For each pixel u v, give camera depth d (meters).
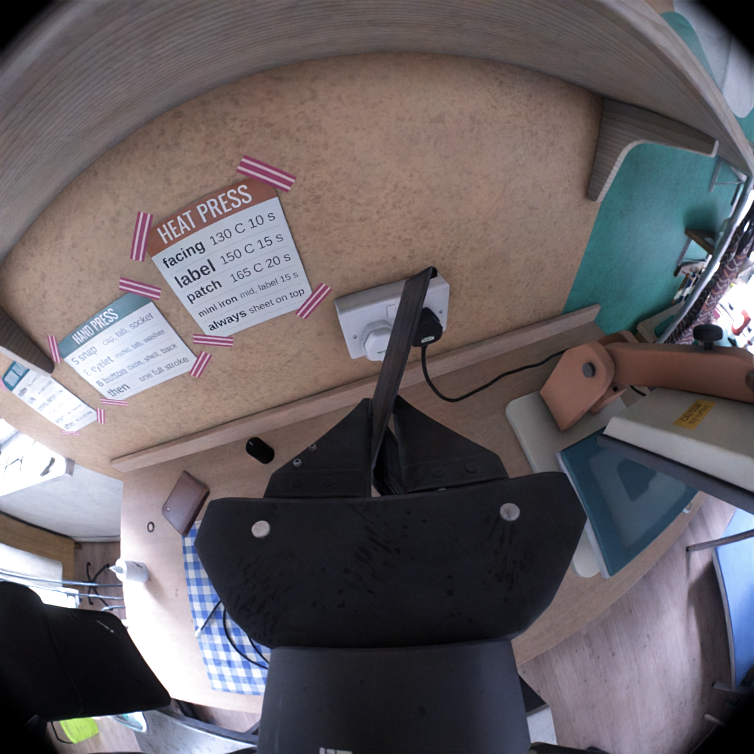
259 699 0.201
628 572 0.242
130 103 0.057
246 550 0.059
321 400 0.470
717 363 0.119
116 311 0.226
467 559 0.053
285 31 0.056
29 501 0.461
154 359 0.300
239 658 0.248
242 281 0.271
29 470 0.355
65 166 0.066
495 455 0.093
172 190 0.167
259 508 0.073
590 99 0.151
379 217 0.264
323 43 0.084
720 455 0.080
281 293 0.301
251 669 0.237
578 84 0.129
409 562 0.055
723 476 0.075
